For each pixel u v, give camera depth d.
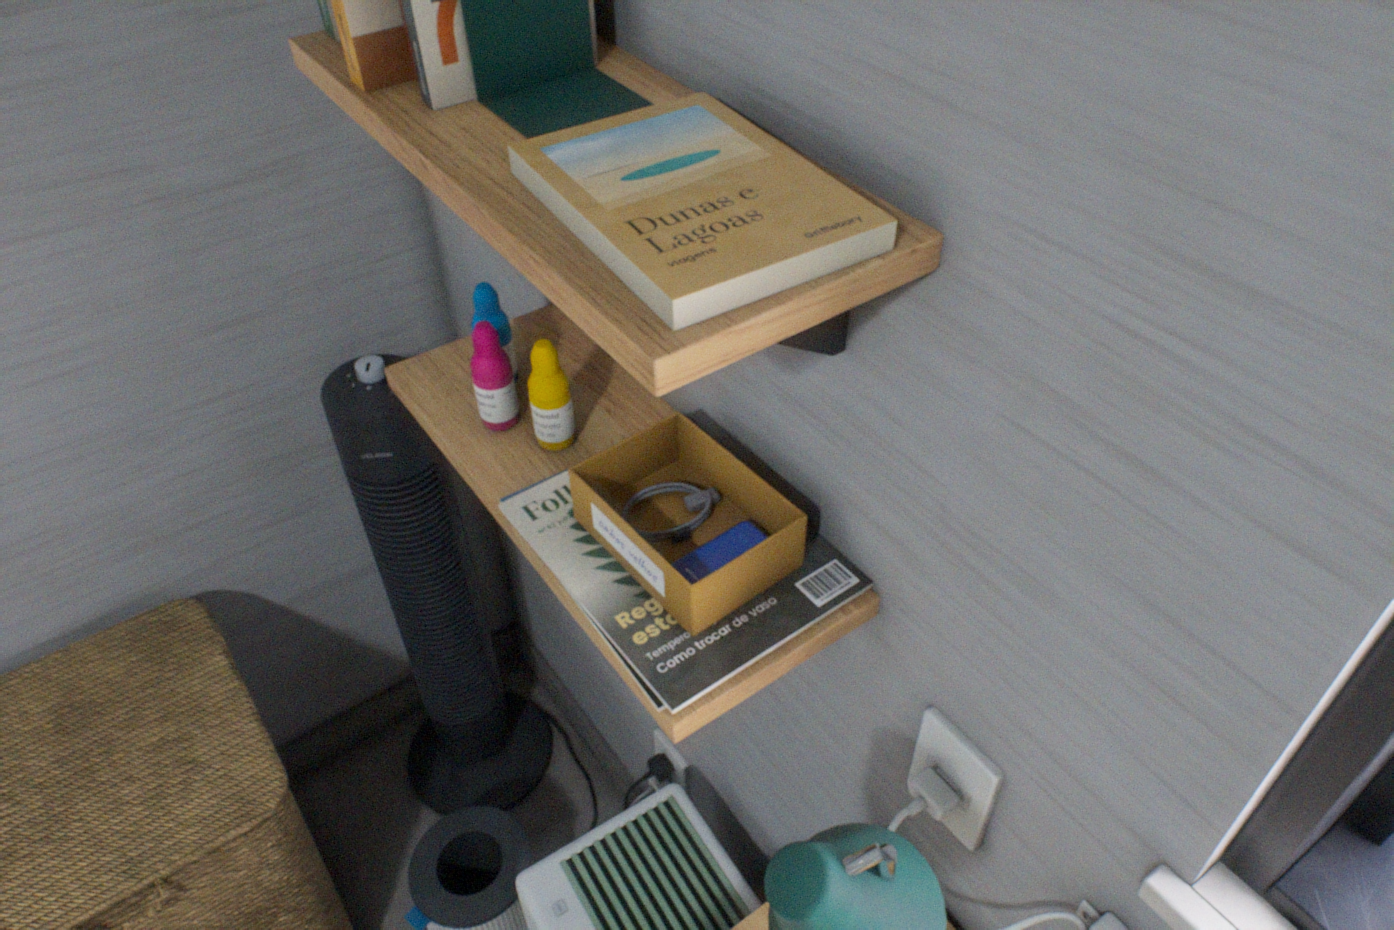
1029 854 0.820
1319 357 0.454
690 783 1.515
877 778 0.989
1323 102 0.411
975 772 0.818
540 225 0.622
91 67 1.100
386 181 1.362
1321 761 0.583
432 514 1.424
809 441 0.835
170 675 1.369
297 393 1.462
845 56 0.618
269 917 1.363
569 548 0.872
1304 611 0.515
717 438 0.971
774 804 1.256
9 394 1.236
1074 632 0.663
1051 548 0.647
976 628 0.750
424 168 0.696
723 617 0.816
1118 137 0.490
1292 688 0.540
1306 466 0.481
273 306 1.367
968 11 0.531
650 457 0.918
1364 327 0.433
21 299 1.186
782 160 0.637
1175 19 0.445
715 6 0.703
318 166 1.298
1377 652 0.526
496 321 0.994
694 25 0.731
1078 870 0.772
